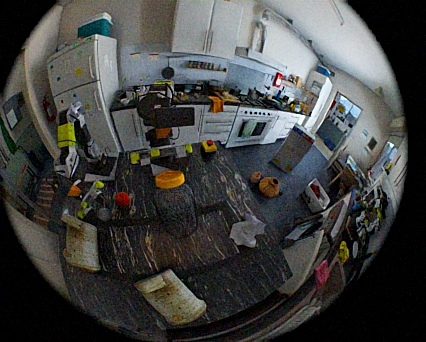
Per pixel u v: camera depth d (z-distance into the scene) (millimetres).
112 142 1208
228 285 218
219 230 397
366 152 979
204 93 1587
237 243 348
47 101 565
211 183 563
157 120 164
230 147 2187
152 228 365
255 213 460
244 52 1168
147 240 324
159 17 839
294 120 2188
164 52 1238
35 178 611
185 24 820
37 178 663
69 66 442
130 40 948
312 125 2773
